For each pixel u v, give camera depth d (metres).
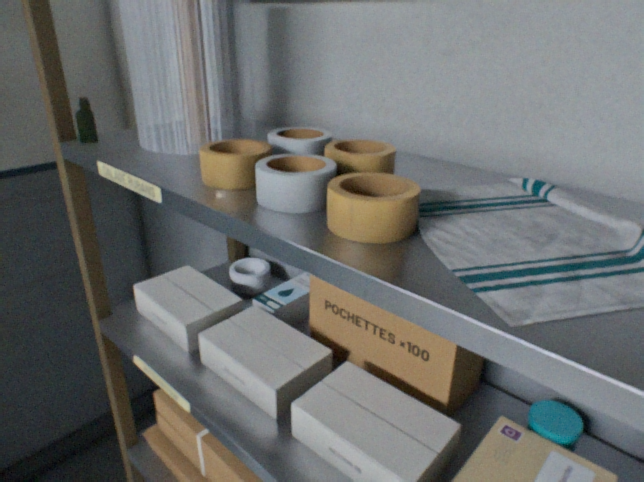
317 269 0.499
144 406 2.035
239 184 0.666
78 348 1.749
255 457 0.745
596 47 0.638
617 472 0.727
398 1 0.814
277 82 1.073
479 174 0.750
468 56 0.760
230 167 0.655
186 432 1.112
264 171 0.586
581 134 0.682
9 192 1.437
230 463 1.004
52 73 0.864
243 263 1.240
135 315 1.095
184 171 0.747
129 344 0.998
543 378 0.357
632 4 0.599
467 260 0.477
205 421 0.825
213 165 0.660
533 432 0.750
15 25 1.327
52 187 1.521
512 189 0.681
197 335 0.977
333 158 0.677
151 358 0.958
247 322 0.957
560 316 0.388
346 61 0.926
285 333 0.925
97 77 1.522
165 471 1.187
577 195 0.664
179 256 1.659
